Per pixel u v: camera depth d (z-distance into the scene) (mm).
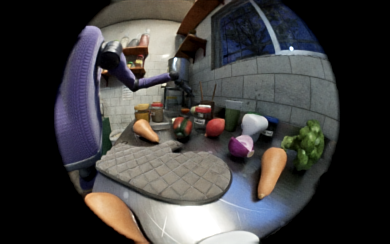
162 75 448
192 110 670
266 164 103
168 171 115
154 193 71
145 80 439
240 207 57
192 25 813
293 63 140
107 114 860
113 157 101
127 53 748
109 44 98
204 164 141
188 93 575
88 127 83
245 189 91
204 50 741
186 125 271
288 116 217
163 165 127
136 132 233
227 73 540
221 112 616
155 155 151
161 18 761
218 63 703
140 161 122
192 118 586
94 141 100
